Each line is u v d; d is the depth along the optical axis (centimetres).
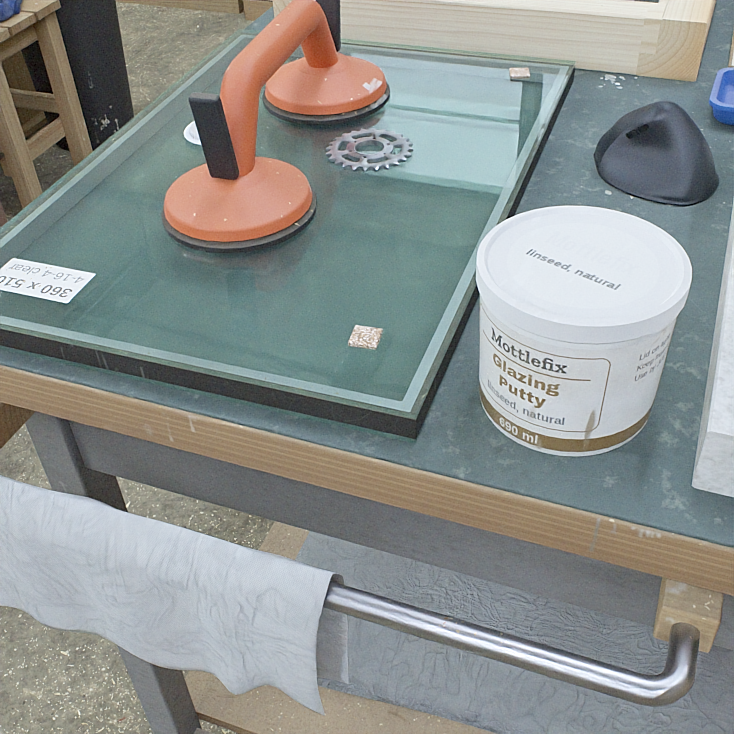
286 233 64.7
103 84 254.8
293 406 54.0
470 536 62.5
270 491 67.7
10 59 267.9
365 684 109.5
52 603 64.3
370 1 93.8
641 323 44.4
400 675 109.8
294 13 71.0
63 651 140.4
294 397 53.4
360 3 94.4
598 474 50.0
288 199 65.3
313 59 78.3
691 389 54.8
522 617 114.5
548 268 48.1
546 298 46.1
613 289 46.4
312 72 79.2
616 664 108.6
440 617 51.3
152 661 64.4
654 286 46.5
